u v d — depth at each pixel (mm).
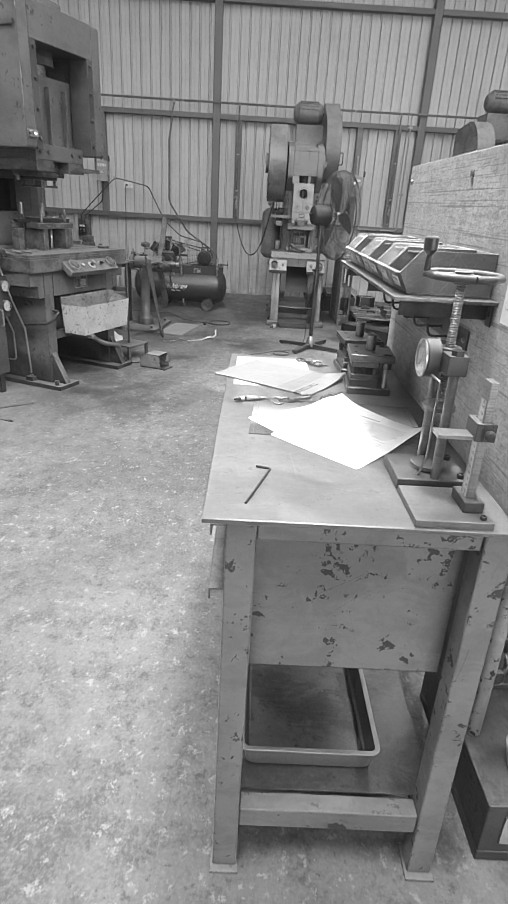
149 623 1928
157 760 1462
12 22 3378
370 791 1226
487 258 1012
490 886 1234
